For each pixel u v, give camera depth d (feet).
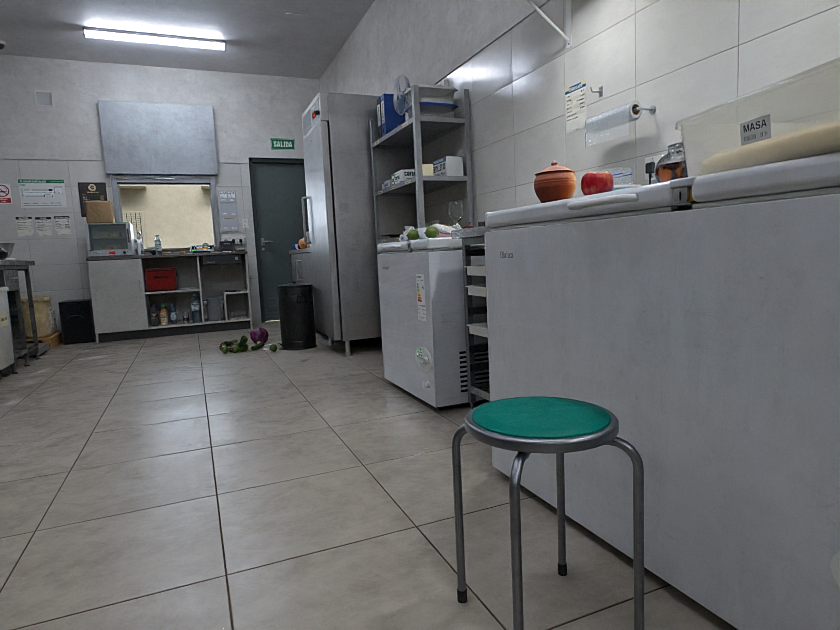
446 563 4.503
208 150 21.067
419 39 13.301
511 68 9.870
